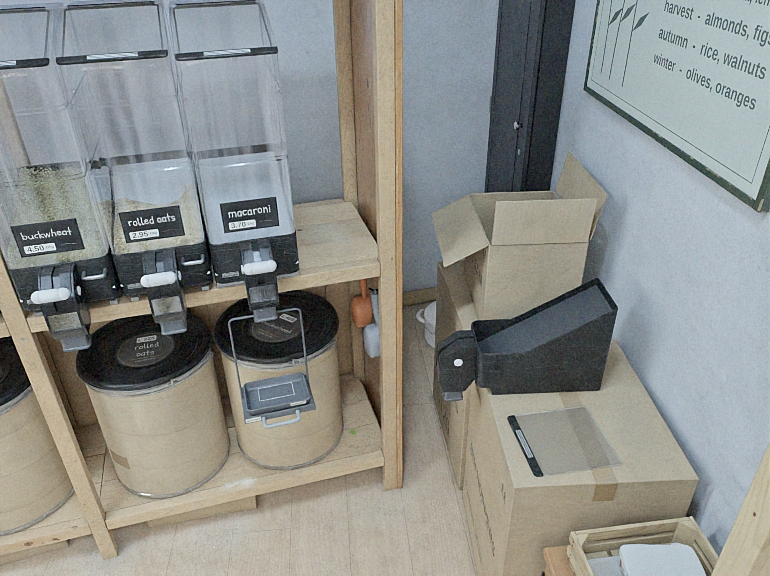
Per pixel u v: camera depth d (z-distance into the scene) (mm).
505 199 2044
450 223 1937
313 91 2500
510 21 2336
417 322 3042
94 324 2052
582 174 1835
